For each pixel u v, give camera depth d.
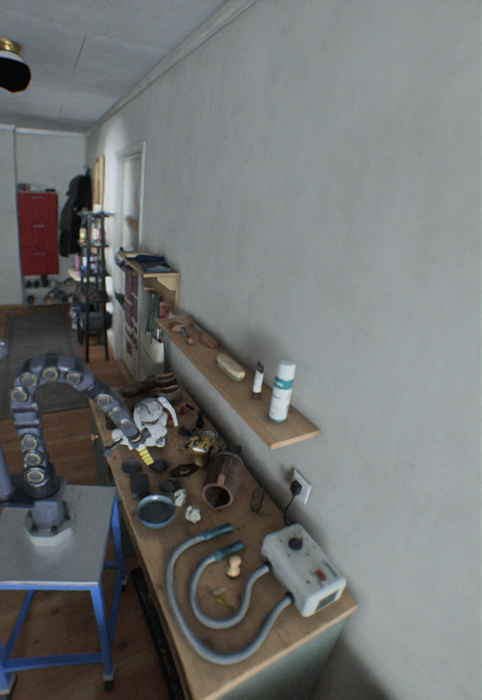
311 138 0.925
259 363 1.117
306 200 0.977
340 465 0.958
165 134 1.899
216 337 1.565
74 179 4.616
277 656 0.765
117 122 2.929
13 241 4.564
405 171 0.694
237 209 1.307
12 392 0.834
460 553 0.651
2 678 1.081
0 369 3.270
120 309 3.526
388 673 0.836
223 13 1.200
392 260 0.756
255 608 0.866
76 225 4.483
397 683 0.814
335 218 0.890
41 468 0.948
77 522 1.121
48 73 2.062
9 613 1.366
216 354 1.432
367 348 0.845
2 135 4.029
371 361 0.838
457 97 0.576
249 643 0.767
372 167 0.767
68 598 1.456
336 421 0.961
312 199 0.956
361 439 0.884
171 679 1.219
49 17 1.358
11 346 3.749
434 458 0.700
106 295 3.515
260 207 1.177
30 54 1.761
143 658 1.276
